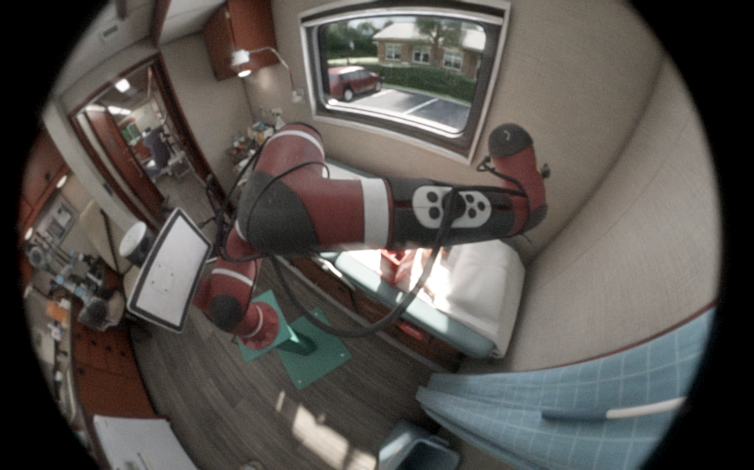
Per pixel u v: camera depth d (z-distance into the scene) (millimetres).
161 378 942
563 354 369
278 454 799
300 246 200
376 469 777
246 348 636
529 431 186
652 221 170
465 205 206
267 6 594
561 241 681
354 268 820
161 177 3134
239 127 1545
